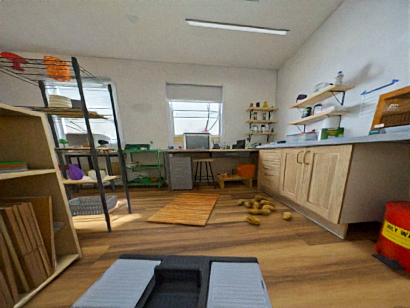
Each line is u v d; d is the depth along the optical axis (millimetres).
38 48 1898
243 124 2564
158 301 379
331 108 1336
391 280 625
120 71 2151
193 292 412
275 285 607
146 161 2484
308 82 1793
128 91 2221
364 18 1178
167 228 1066
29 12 1412
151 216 1230
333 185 904
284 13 1444
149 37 1732
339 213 874
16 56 815
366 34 1169
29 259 546
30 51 1951
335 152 881
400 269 644
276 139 2583
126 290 398
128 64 2144
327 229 1032
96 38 1741
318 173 1015
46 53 1990
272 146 1553
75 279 643
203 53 2022
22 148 618
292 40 1798
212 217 1239
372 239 914
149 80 2225
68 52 1977
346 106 1350
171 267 405
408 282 615
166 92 2279
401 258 679
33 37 1718
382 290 581
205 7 1378
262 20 1519
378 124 859
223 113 2463
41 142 622
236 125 2552
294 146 1283
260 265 714
